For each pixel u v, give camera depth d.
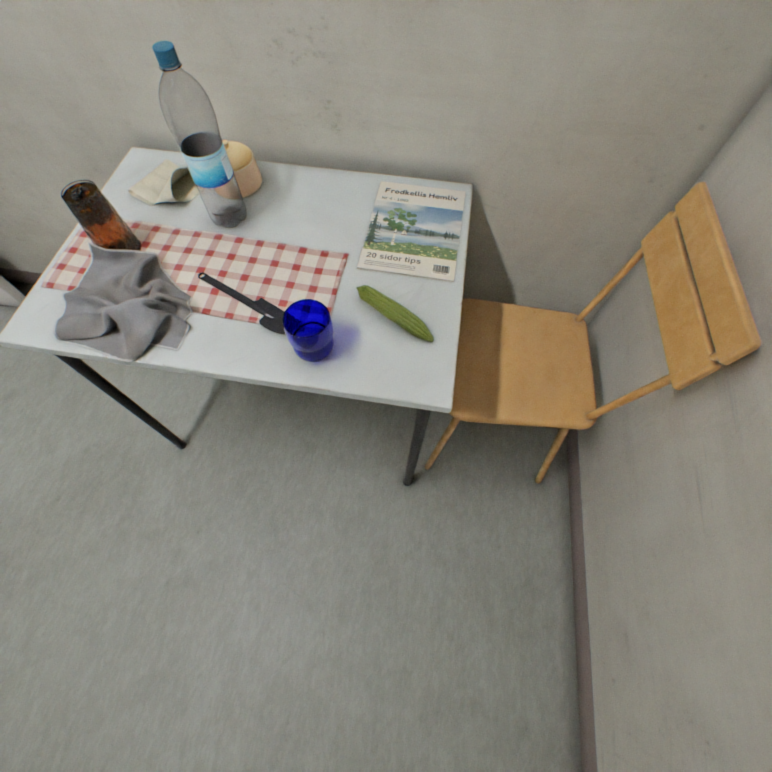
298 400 1.558
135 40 0.881
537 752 1.096
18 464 1.441
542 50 0.785
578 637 1.198
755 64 0.753
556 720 1.127
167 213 0.974
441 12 0.759
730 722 0.665
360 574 1.288
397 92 0.890
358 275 0.890
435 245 0.926
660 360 0.995
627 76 0.800
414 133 0.962
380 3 0.761
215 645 1.200
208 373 0.783
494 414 1.048
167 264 0.898
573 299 1.359
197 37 0.858
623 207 1.043
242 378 0.778
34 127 1.109
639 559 0.964
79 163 1.191
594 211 1.066
